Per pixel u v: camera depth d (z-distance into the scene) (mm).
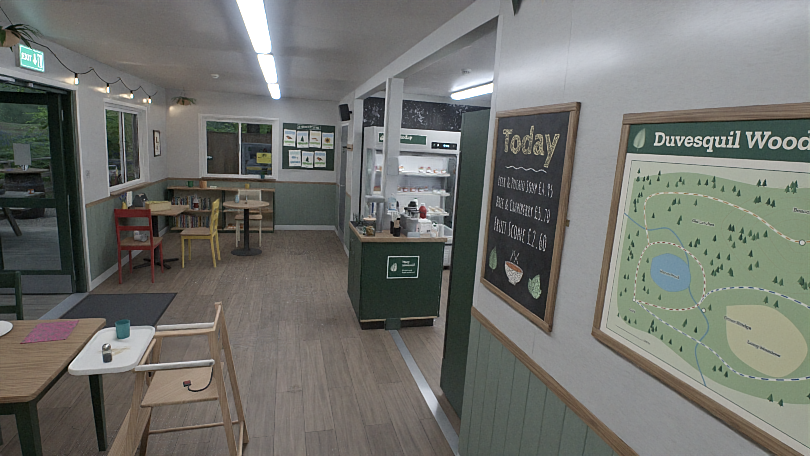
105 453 2213
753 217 824
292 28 2877
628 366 1153
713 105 922
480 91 4958
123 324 1958
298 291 4860
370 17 2531
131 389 2798
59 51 3754
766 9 809
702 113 927
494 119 1935
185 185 7508
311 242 7232
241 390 2883
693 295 951
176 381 1997
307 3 2328
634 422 1126
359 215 6321
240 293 4684
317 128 7902
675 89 1017
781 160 774
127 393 2751
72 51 3990
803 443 726
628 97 1164
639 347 1099
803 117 733
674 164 1004
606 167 1246
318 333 3828
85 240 4343
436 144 5670
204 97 7325
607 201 1241
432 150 5675
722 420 890
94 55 4234
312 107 7814
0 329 1944
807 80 742
